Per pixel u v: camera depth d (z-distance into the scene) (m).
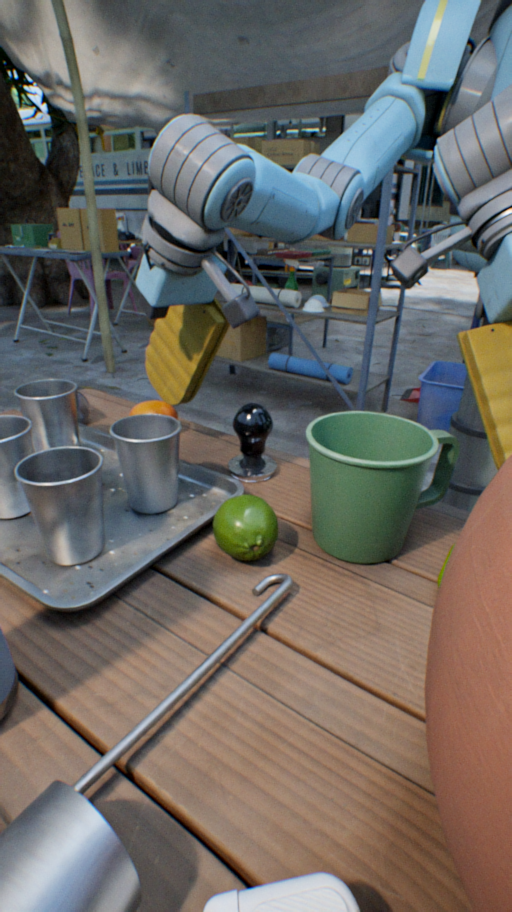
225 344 3.055
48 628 0.393
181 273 0.468
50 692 0.340
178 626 0.398
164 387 0.649
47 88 4.441
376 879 0.247
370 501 0.426
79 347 4.070
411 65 0.803
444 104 0.851
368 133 0.747
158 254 0.453
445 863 0.254
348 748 0.310
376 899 0.241
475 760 0.139
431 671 0.188
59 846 0.202
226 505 0.457
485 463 1.096
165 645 0.381
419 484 0.436
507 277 0.398
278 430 2.652
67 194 5.847
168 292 0.490
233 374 3.533
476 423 1.075
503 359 0.438
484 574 0.159
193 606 0.418
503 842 0.126
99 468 0.430
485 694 0.139
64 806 0.214
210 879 0.245
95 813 0.213
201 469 0.590
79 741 0.309
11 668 0.323
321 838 0.262
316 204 0.609
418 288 7.674
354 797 0.282
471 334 0.444
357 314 2.547
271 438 2.556
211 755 0.304
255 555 0.445
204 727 0.321
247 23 2.990
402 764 0.300
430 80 0.802
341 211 0.685
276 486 0.602
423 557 0.484
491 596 0.150
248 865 0.251
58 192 5.492
